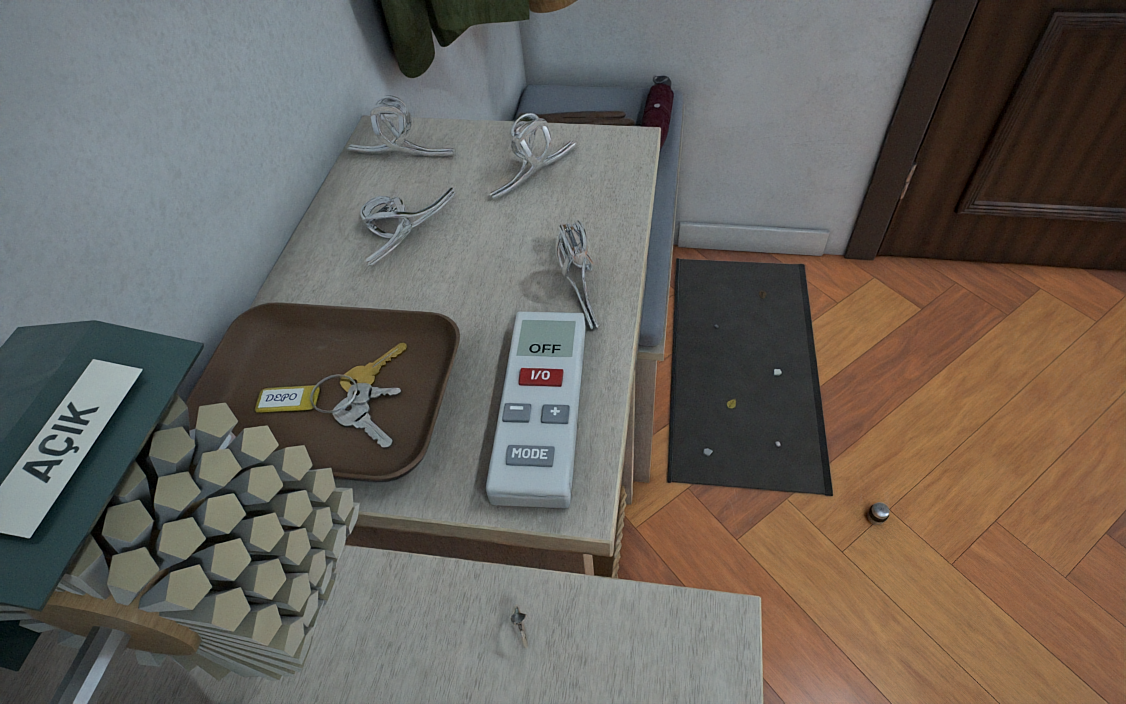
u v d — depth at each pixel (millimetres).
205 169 497
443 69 961
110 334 200
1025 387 1437
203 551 198
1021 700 1075
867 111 1397
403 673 323
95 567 180
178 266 477
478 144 687
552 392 464
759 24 1291
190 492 196
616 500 439
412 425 476
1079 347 1495
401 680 321
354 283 571
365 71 730
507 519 433
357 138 703
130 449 181
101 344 198
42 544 164
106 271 417
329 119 664
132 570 180
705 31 1316
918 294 1613
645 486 1336
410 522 440
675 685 314
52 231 379
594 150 671
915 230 1616
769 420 1410
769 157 1515
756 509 1295
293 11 590
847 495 1304
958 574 1202
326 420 482
